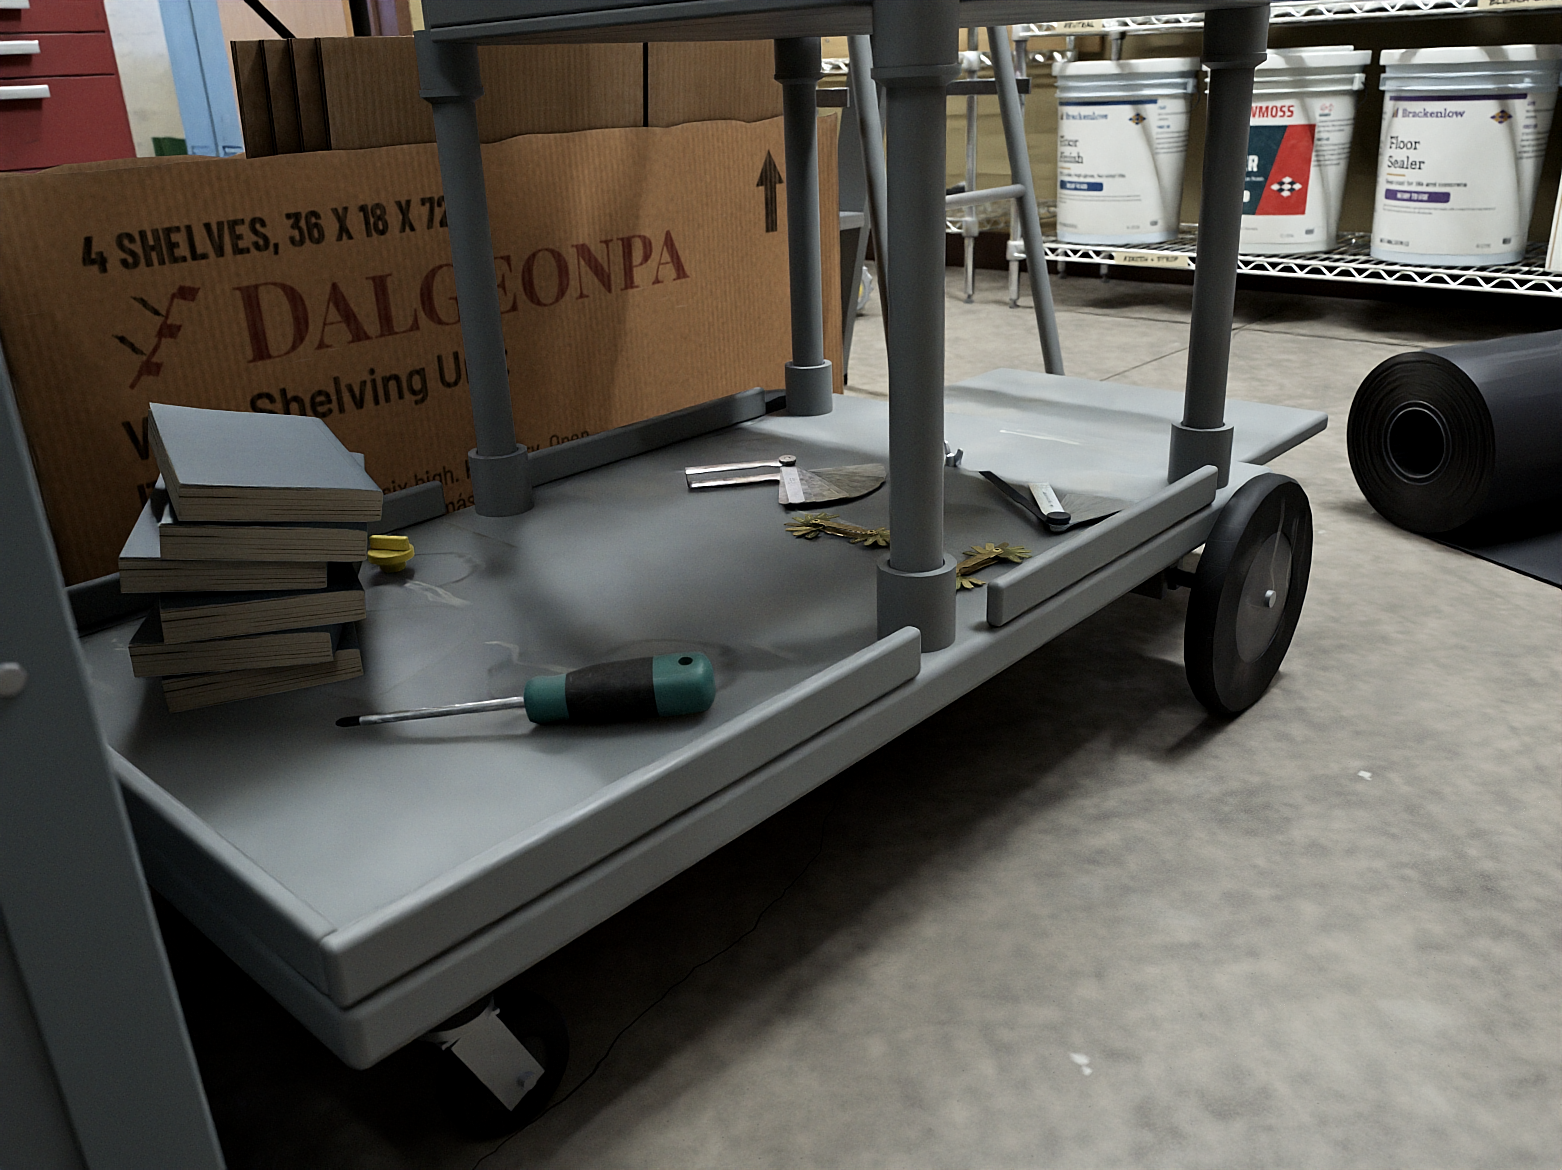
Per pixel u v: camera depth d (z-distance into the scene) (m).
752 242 1.450
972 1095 0.682
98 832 0.355
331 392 1.108
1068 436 1.190
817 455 1.165
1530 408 1.338
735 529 0.985
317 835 0.603
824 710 0.671
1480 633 1.190
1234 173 0.940
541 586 0.890
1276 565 1.039
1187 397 1.017
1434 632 1.196
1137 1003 0.743
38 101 2.760
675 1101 0.687
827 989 0.767
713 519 1.009
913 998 0.756
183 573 0.711
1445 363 1.360
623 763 0.654
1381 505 1.478
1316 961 0.771
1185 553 0.976
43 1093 0.362
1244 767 0.985
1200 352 0.994
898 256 0.687
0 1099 0.354
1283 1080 0.682
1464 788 0.943
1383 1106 0.662
